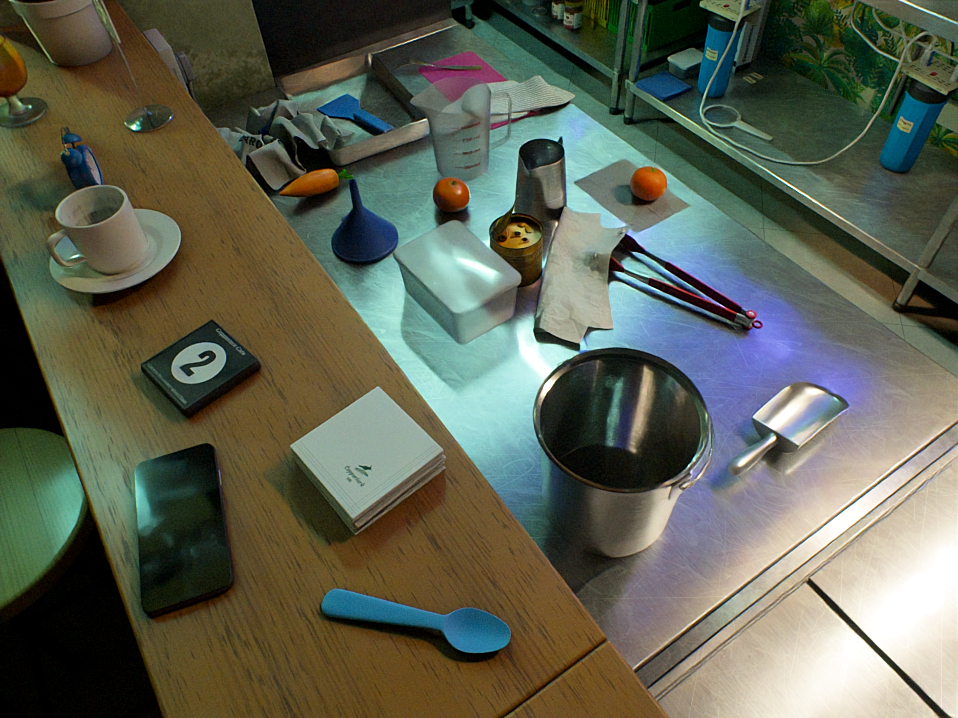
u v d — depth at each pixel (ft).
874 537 2.923
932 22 5.982
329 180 4.339
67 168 2.954
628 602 2.773
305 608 1.957
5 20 4.111
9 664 5.596
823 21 9.001
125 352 2.554
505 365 3.525
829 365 3.471
